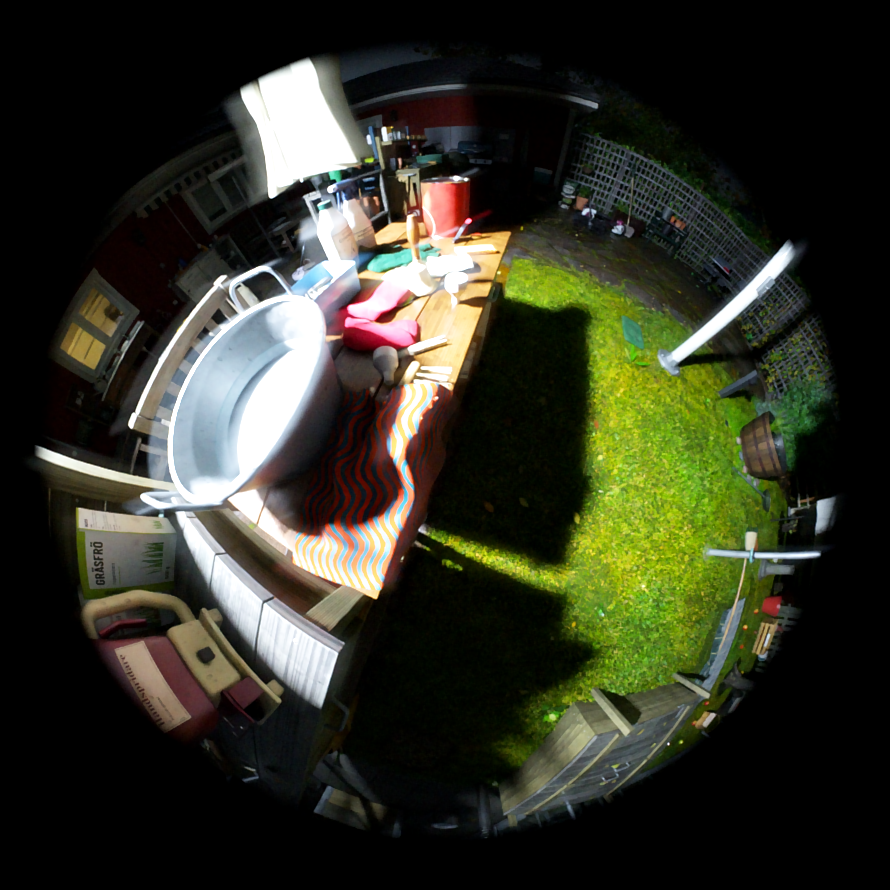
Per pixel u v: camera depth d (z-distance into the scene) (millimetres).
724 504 783
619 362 1201
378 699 645
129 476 140
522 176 2446
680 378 1137
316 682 131
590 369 1166
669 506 850
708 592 596
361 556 241
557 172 2043
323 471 282
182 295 1442
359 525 246
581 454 1030
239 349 282
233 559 213
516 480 1013
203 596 159
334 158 342
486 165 2220
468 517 958
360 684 629
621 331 1312
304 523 259
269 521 262
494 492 995
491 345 1259
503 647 747
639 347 1228
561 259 1687
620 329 1315
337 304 370
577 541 884
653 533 841
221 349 255
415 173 1220
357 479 241
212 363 251
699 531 775
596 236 2051
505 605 813
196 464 208
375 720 580
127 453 1230
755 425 696
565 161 1729
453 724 575
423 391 254
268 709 86
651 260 1930
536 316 1337
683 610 616
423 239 494
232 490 150
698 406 1062
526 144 1633
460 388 899
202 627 112
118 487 108
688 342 913
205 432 249
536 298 1422
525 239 1852
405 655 741
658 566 758
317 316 210
